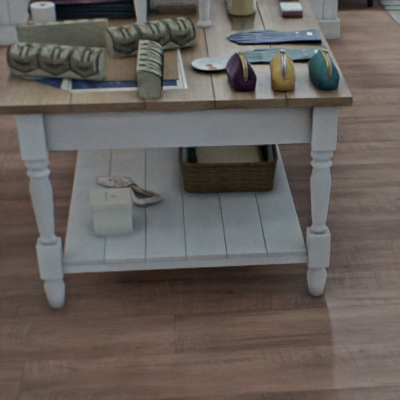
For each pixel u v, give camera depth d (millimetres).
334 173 3762
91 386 2636
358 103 4365
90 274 3114
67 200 3536
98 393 2611
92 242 2957
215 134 2688
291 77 2616
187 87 2649
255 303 2991
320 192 2813
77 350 2771
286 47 2939
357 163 3841
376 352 2789
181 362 2733
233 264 2936
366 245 3301
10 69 2681
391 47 5011
